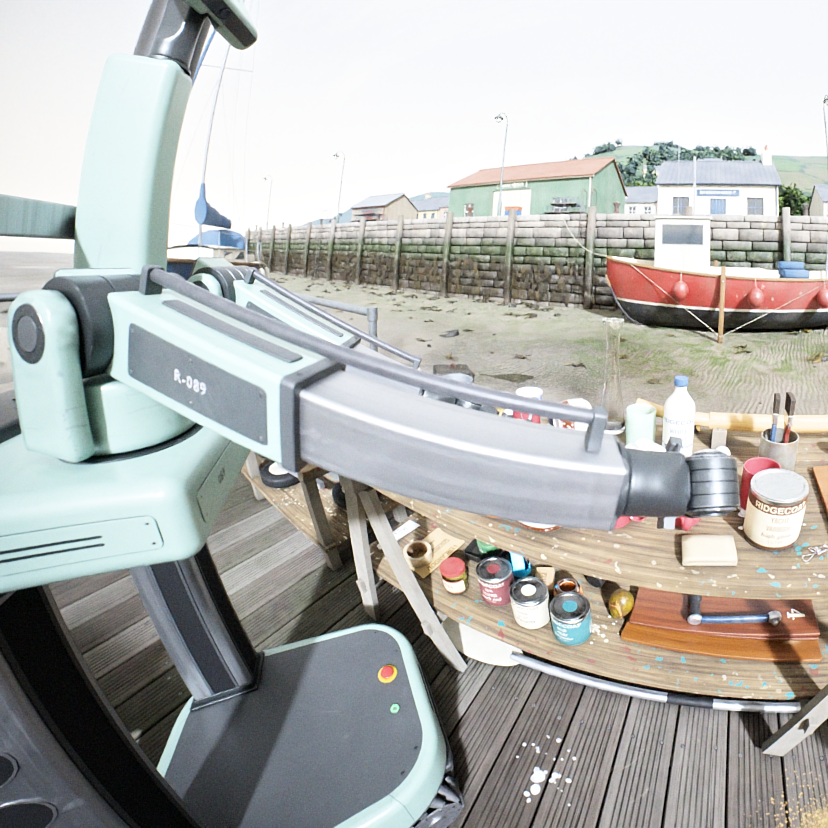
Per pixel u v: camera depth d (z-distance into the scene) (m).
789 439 0.791
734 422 0.914
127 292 0.144
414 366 0.574
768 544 0.487
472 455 0.230
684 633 0.654
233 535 0.712
